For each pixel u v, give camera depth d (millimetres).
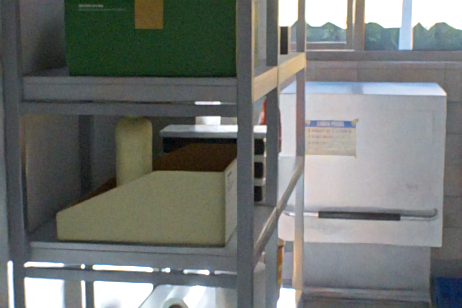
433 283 4279
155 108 1472
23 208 1539
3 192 1526
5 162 1531
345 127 3508
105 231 1556
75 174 1890
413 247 4177
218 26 1481
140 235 1548
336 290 4234
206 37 1486
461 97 4137
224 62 1489
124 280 1529
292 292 2542
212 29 1483
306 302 4273
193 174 1517
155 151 2159
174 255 1531
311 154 3547
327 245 4242
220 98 1475
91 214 1554
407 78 4162
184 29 1489
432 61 4246
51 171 1750
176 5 1486
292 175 2205
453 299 3986
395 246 4190
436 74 4138
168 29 1492
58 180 1789
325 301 4261
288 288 4288
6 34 1490
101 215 1552
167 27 1492
